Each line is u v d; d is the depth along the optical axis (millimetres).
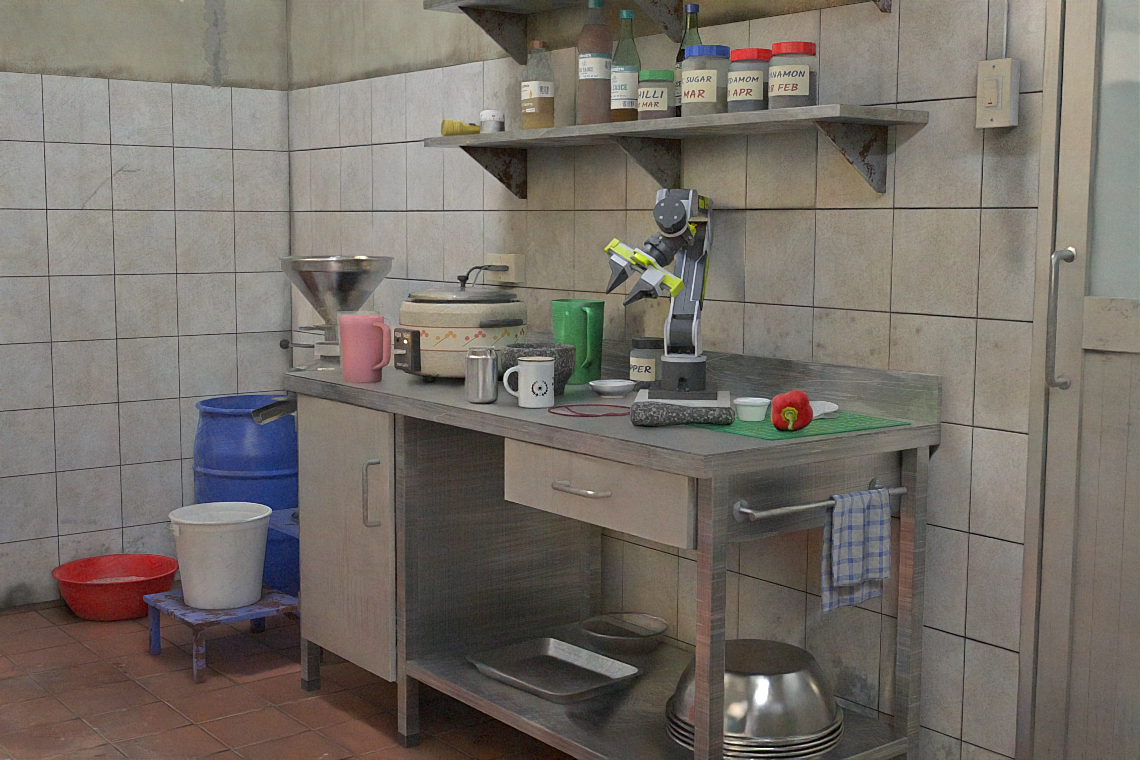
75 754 3077
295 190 4645
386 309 4225
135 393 4414
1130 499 2352
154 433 4464
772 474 2418
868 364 2762
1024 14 2436
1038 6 2414
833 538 2362
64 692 3479
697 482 2309
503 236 3718
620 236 3337
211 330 4551
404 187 4099
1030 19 2428
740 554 3082
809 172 2852
